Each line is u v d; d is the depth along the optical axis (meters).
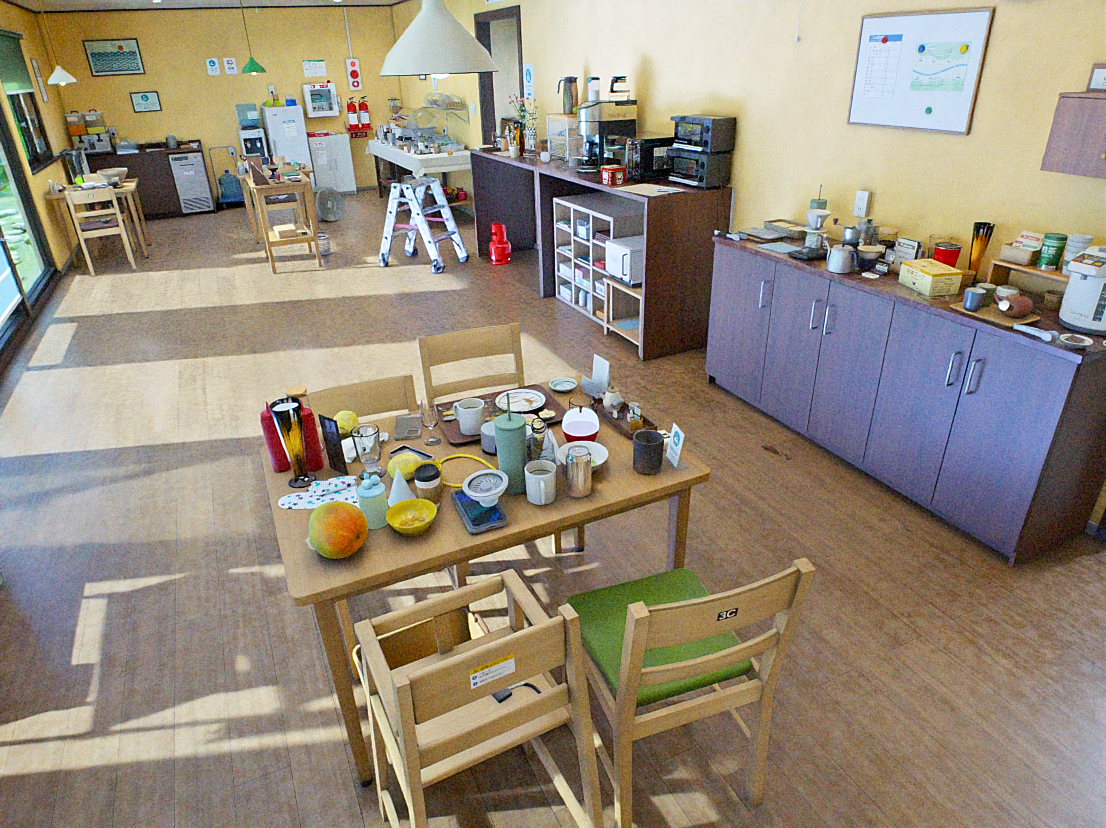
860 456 3.092
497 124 11.115
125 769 1.914
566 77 5.376
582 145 5.572
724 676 1.608
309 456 1.906
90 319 5.485
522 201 6.784
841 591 2.476
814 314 3.155
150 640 2.355
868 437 3.026
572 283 5.284
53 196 6.635
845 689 2.093
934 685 2.093
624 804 1.609
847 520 2.848
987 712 1.998
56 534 2.915
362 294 5.833
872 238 3.228
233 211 9.459
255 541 2.839
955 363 2.564
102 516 3.026
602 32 5.086
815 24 3.370
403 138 9.170
